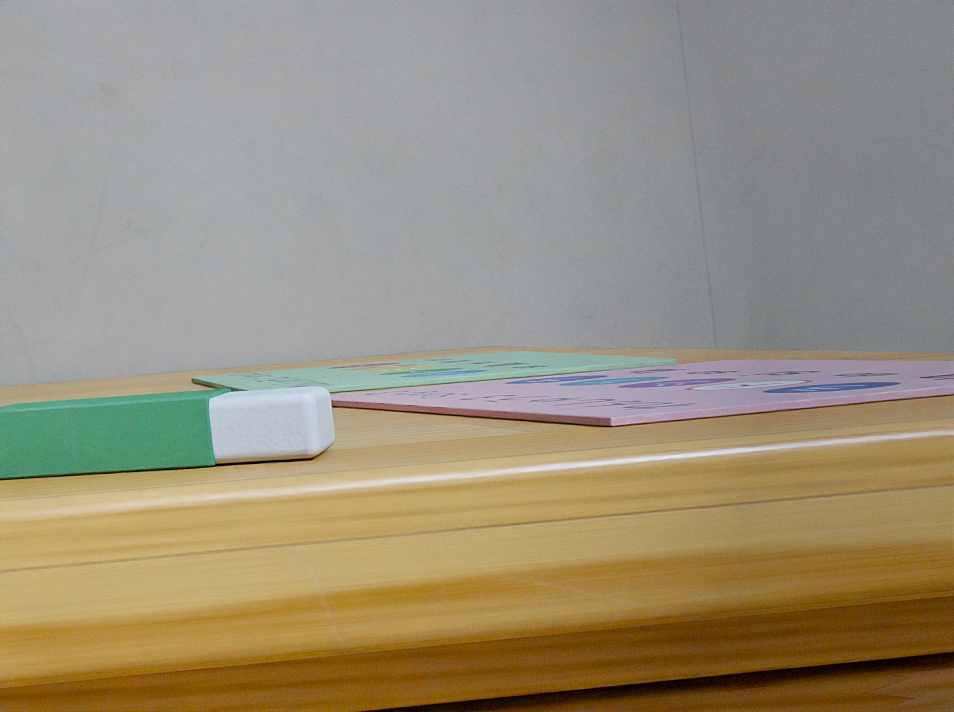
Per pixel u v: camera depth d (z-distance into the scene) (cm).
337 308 80.3
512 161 81.0
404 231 80.5
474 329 80.8
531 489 29.4
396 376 55.2
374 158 80.4
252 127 79.9
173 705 33.0
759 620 33.9
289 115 80.1
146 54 79.5
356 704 33.3
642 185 81.5
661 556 29.6
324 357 80.2
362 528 29.2
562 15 81.2
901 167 82.6
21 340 79.0
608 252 81.4
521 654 33.5
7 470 32.3
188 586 28.9
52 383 77.3
